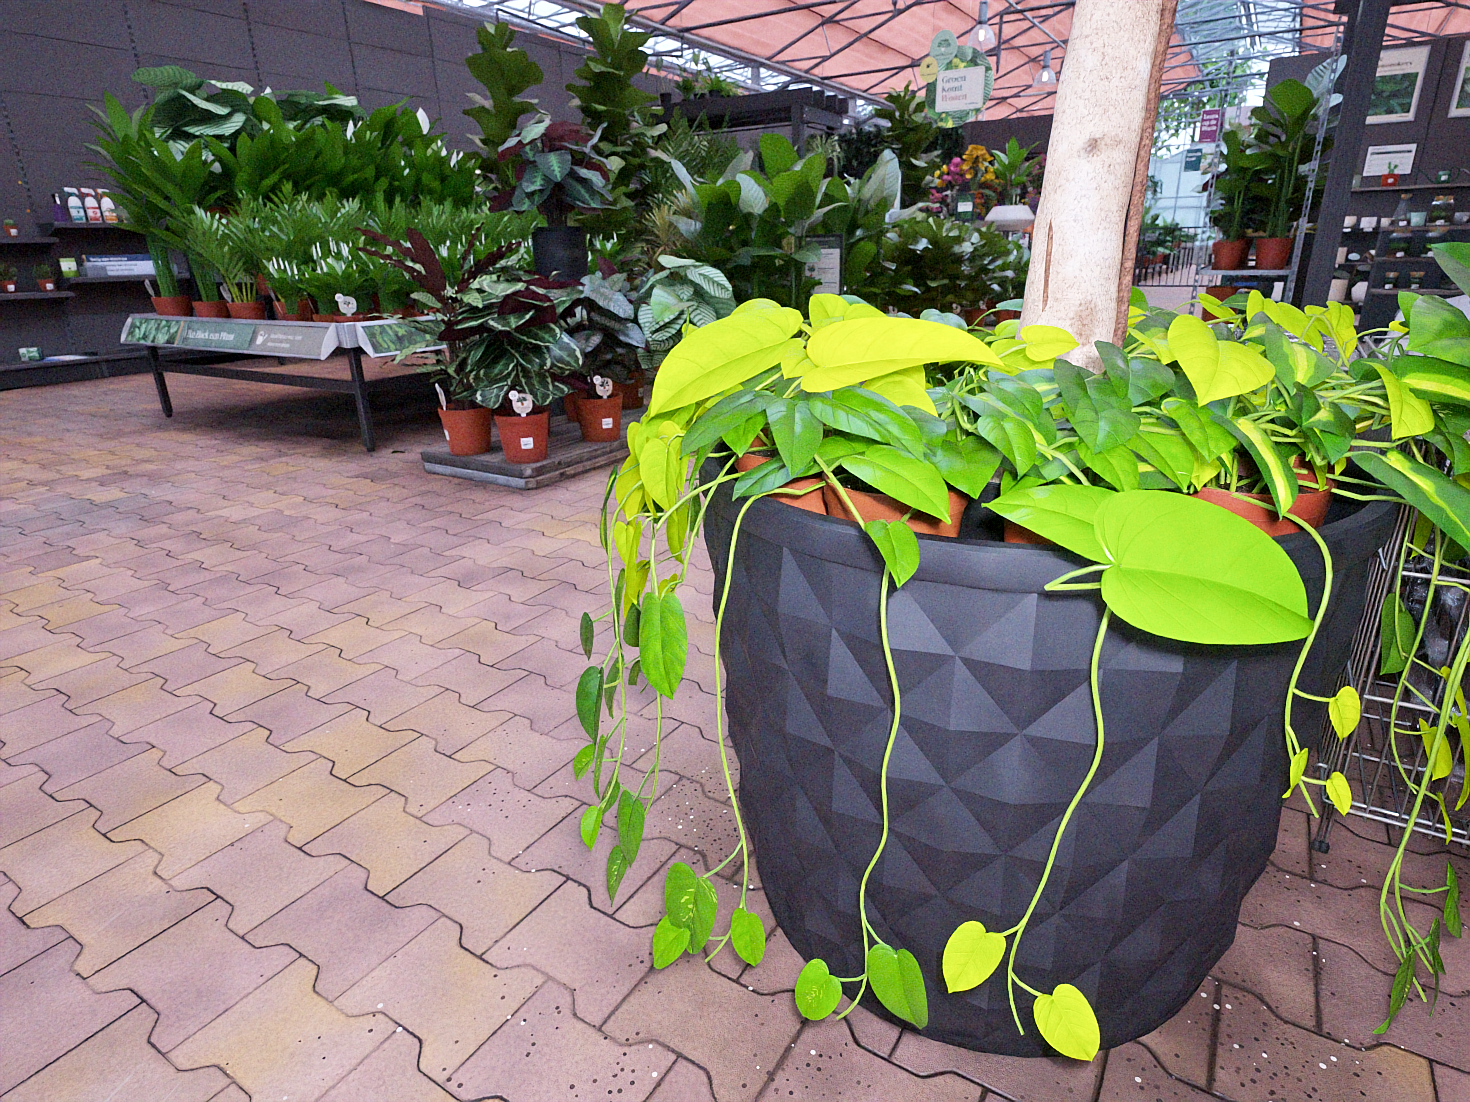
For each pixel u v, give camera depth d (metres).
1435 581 0.758
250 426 4.450
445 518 2.809
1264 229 5.421
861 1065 0.899
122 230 6.791
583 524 2.713
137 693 1.713
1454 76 10.851
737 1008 0.970
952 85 8.944
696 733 1.524
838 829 0.845
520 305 2.911
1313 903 1.103
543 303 2.907
